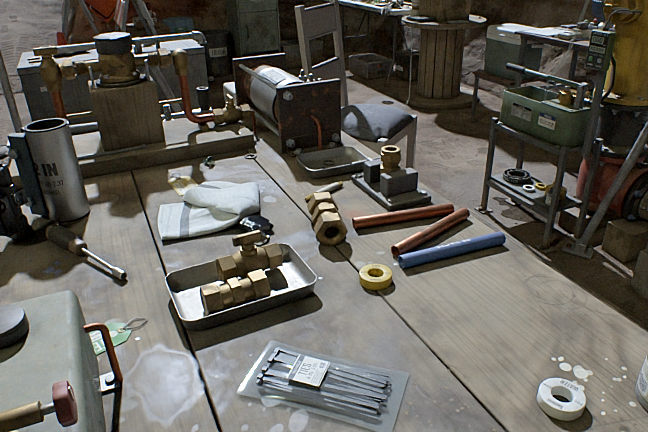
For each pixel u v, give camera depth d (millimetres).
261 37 5690
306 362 650
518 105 2476
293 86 1264
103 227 1010
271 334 727
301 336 722
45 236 984
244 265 809
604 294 2183
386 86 5217
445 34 4390
